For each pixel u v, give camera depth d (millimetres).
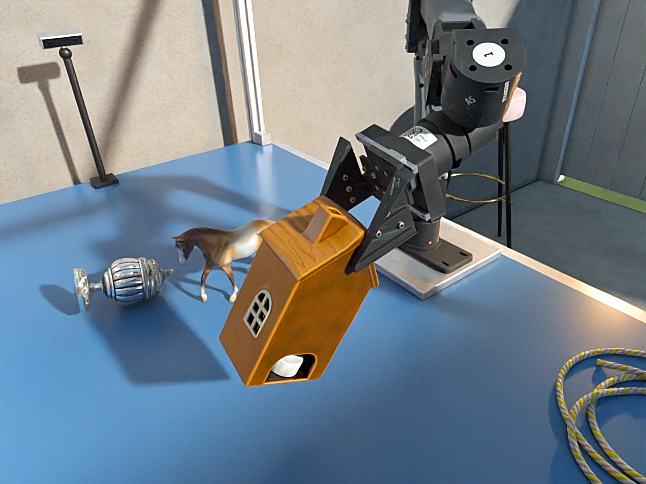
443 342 689
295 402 607
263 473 524
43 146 1266
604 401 588
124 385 644
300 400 609
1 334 746
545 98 2601
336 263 433
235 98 1533
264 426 577
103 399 625
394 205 425
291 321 443
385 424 573
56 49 1197
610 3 2308
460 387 617
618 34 2324
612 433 549
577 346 671
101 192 1209
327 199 473
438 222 841
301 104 1690
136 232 1017
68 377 661
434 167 418
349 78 1768
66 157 1310
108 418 598
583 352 651
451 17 523
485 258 845
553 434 551
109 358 690
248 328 466
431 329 714
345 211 452
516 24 2207
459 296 780
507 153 1831
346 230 434
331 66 1700
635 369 609
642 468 511
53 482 526
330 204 465
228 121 1551
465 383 622
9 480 530
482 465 522
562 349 667
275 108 1635
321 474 520
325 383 632
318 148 1815
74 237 1010
